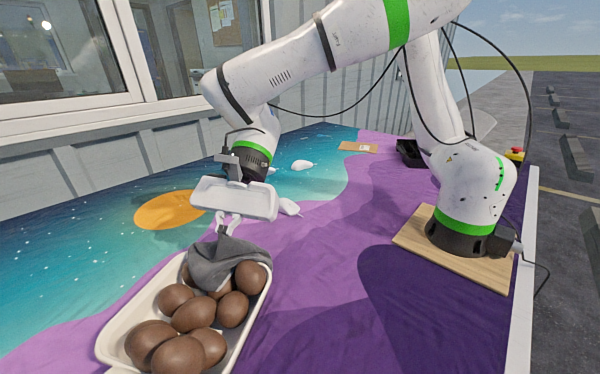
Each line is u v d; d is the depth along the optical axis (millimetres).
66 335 445
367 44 412
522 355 406
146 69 1072
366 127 2972
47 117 887
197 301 420
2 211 892
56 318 475
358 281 541
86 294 522
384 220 739
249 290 448
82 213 799
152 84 1107
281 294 514
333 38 409
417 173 1026
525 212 769
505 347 415
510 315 465
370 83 2730
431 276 550
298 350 416
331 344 424
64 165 963
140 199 873
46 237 694
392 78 3125
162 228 722
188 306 413
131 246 654
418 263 585
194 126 1344
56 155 937
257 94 474
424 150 692
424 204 797
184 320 400
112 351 385
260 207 497
